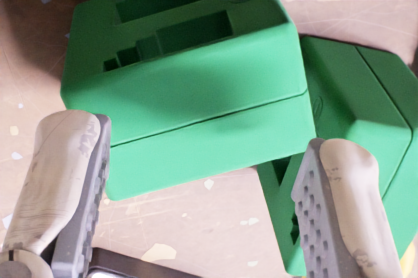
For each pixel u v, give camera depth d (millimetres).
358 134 141
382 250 97
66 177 99
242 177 211
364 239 97
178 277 233
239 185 213
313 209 107
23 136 193
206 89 130
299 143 141
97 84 127
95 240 224
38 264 87
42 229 91
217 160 142
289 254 168
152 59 126
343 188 105
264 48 125
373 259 94
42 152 104
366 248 96
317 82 161
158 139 137
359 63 169
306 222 113
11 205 210
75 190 98
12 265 85
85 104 130
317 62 164
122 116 133
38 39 173
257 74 129
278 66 128
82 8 161
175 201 215
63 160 102
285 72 129
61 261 89
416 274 252
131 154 139
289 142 140
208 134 137
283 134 139
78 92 128
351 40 180
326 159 110
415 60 186
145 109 132
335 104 149
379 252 96
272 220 185
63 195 96
